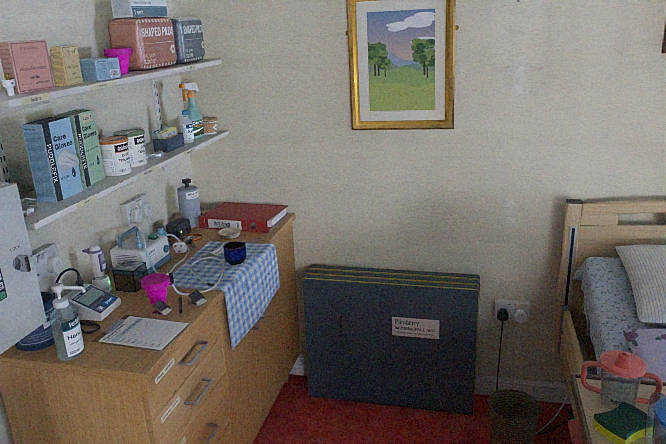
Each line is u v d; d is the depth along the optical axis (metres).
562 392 2.663
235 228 2.453
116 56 1.906
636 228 2.264
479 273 2.587
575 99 2.266
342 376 2.708
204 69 2.577
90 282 2.059
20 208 1.379
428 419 2.609
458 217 2.526
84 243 2.019
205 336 1.855
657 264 2.038
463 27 2.276
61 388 1.598
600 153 2.308
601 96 2.241
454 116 2.393
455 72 2.336
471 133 2.399
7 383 1.640
